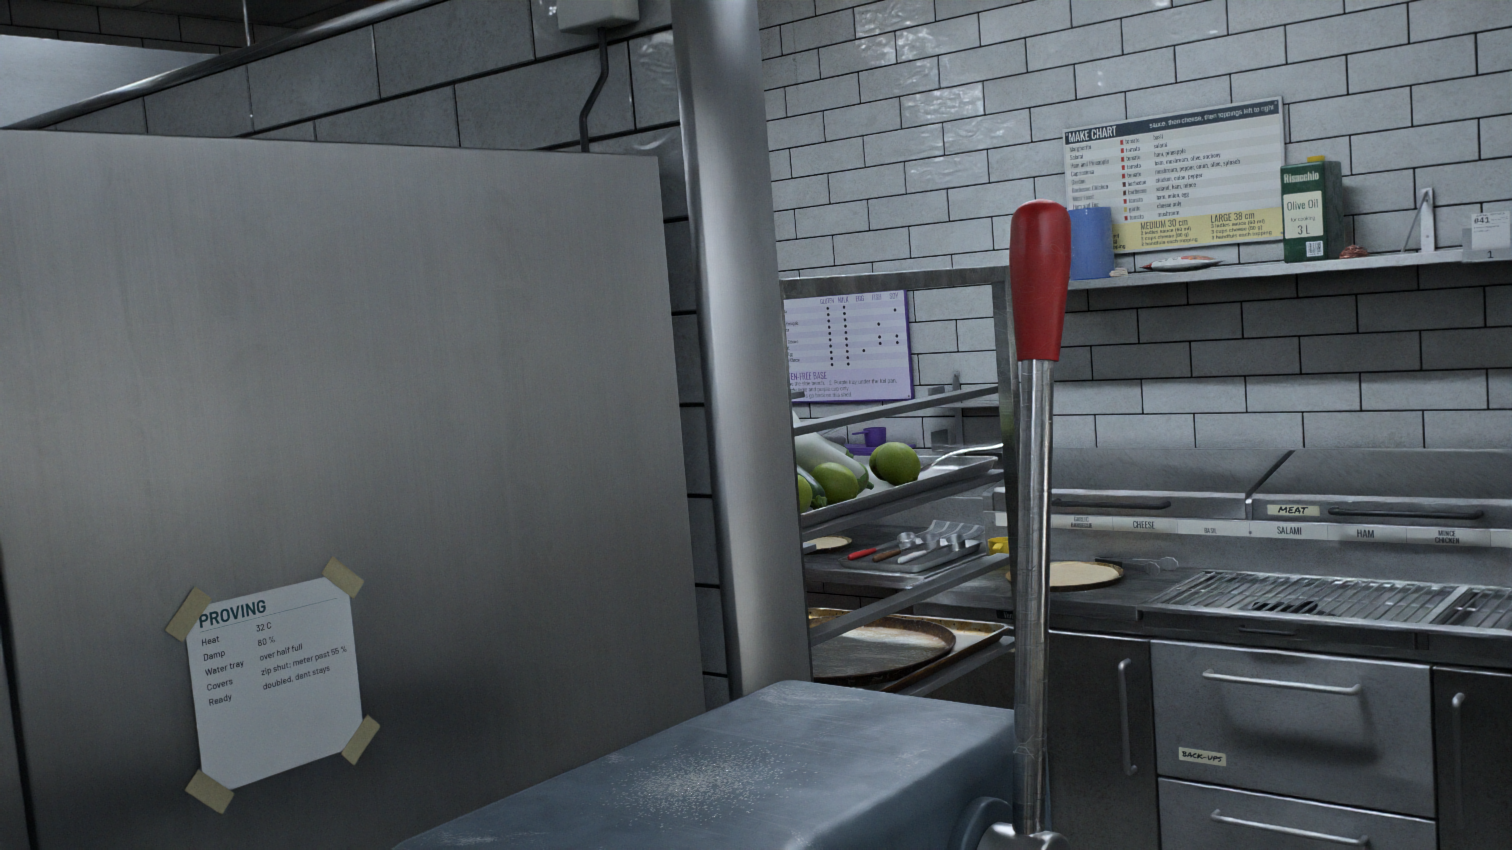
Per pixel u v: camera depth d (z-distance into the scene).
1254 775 3.133
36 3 4.764
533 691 1.356
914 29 4.391
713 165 1.524
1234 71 3.785
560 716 1.383
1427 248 3.527
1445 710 2.861
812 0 4.619
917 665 2.029
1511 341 3.443
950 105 4.343
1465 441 3.536
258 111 2.018
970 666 2.095
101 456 1.030
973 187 4.329
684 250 1.538
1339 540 3.361
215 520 1.100
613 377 1.442
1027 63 4.166
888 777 0.926
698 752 1.010
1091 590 3.443
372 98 1.850
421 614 1.253
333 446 1.183
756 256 1.581
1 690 0.975
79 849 1.016
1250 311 3.837
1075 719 3.400
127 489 1.045
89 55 3.796
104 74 3.828
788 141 4.751
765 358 1.592
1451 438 3.556
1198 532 3.580
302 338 1.161
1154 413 4.050
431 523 1.262
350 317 1.197
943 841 0.925
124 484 1.043
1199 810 3.226
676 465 1.516
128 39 5.012
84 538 1.020
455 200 1.285
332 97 1.904
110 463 1.035
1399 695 2.915
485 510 1.311
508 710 1.331
